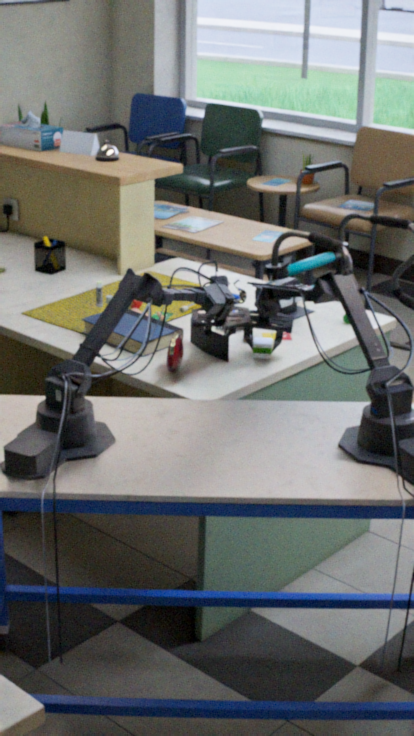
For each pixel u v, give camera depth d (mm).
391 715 2293
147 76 6851
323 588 3097
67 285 3408
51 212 3846
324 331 3015
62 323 3064
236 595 2718
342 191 6026
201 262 5650
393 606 2695
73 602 2739
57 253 3751
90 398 2525
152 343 2845
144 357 2829
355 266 6108
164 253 5809
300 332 3007
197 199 6859
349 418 2418
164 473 2175
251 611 2993
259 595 2717
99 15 6861
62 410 2267
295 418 2419
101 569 3200
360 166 5691
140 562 3236
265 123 6363
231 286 3397
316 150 6071
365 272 6021
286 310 3126
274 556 3008
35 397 2531
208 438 2325
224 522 2771
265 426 2380
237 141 6287
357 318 2296
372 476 2157
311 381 2879
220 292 2577
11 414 2441
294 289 2473
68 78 6836
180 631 2908
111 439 2301
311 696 2642
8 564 3224
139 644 2854
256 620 2952
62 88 6825
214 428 2372
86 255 3726
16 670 2747
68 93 6874
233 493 2096
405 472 2153
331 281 2344
